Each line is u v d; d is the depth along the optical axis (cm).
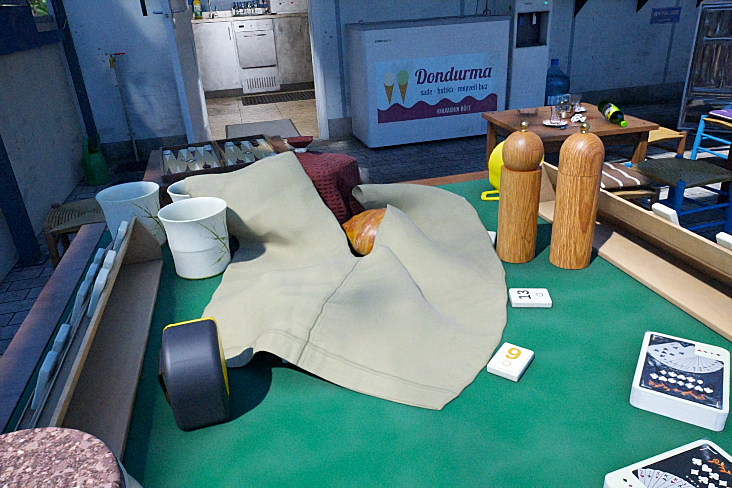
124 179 363.3
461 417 41.6
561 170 58.9
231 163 219.0
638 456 37.3
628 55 471.1
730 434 38.6
